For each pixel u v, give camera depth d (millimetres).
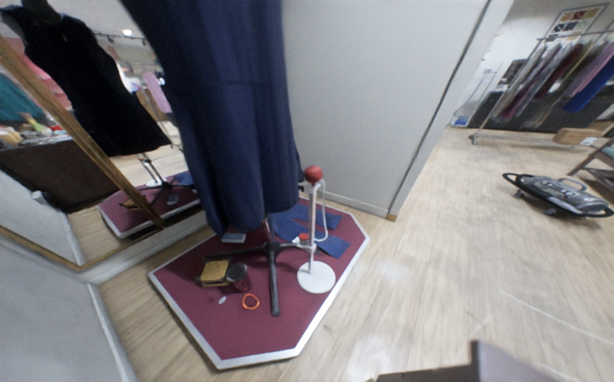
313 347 770
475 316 851
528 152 2712
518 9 3189
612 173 1772
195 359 749
